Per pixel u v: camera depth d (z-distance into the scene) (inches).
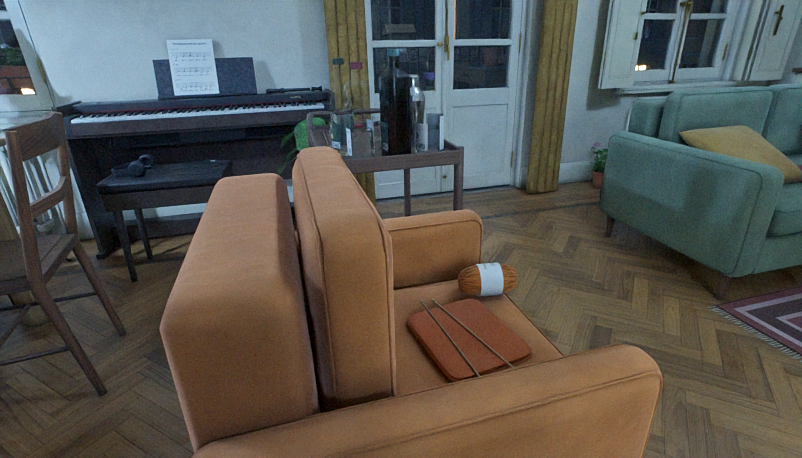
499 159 128.71
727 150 74.73
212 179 77.46
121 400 54.02
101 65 90.21
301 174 31.03
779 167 73.34
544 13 106.91
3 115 90.52
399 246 45.23
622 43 115.42
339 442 20.49
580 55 121.00
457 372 32.61
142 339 65.39
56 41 86.69
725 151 74.66
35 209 46.44
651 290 75.84
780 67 133.77
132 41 90.23
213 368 19.46
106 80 91.41
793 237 69.07
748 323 66.12
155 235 99.82
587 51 121.17
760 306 70.25
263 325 19.42
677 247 76.95
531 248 92.35
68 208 57.74
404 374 33.44
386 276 22.09
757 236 65.13
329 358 23.32
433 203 119.35
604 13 118.45
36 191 92.72
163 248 95.35
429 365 34.59
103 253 90.77
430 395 23.02
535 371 24.51
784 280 78.13
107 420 51.13
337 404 24.24
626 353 25.76
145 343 64.49
